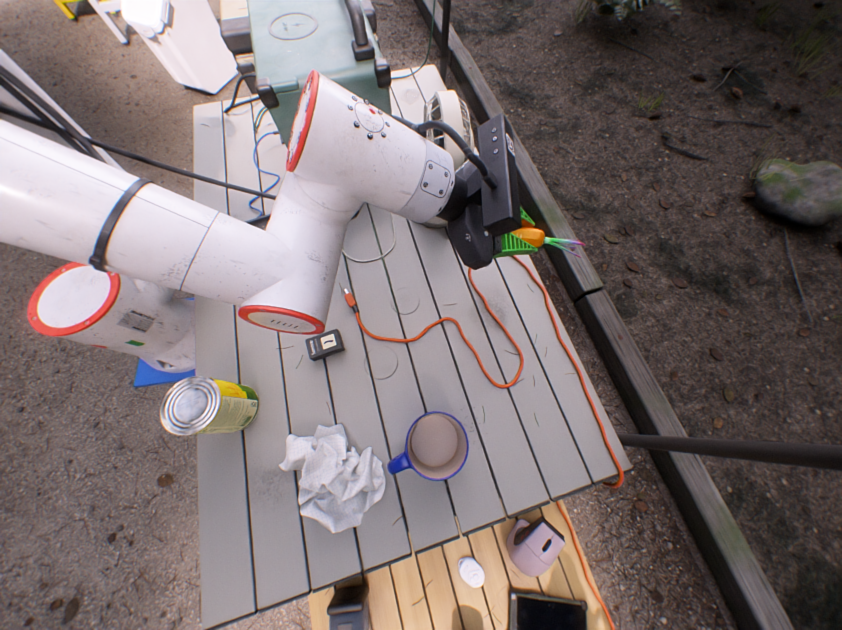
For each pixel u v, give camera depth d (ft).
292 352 1.679
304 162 0.756
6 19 6.874
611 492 3.491
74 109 5.747
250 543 1.352
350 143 0.755
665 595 3.145
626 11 6.050
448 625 1.894
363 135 0.765
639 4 6.411
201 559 1.320
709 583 3.190
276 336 1.714
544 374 1.690
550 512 2.139
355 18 1.434
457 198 1.030
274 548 1.343
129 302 1.391
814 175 4.693
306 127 0.697
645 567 3.235
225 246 0.778
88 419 3.675
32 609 2.986
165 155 5.335
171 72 5.550
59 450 3.538
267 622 3.001
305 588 1.292
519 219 0.924
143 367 1.887
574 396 1.621
